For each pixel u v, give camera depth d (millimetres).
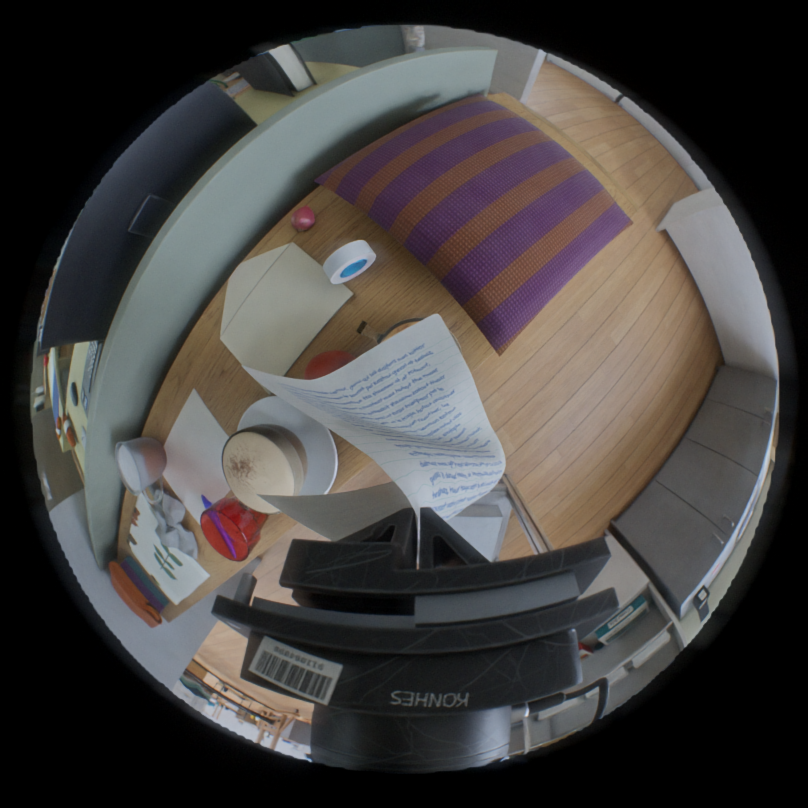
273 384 214
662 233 982
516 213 234
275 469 278
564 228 238
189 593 462
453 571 64
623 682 387
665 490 1012
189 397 378
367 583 63
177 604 500
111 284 266
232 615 50
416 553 114
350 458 374
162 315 305
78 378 548
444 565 111
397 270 336
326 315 345
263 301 346
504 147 215
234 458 278
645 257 1034
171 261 246
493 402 1212
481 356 346
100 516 371
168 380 378
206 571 442
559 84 771
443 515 155
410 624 58
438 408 288
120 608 371
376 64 154
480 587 58
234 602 54
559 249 246
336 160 322
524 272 256
